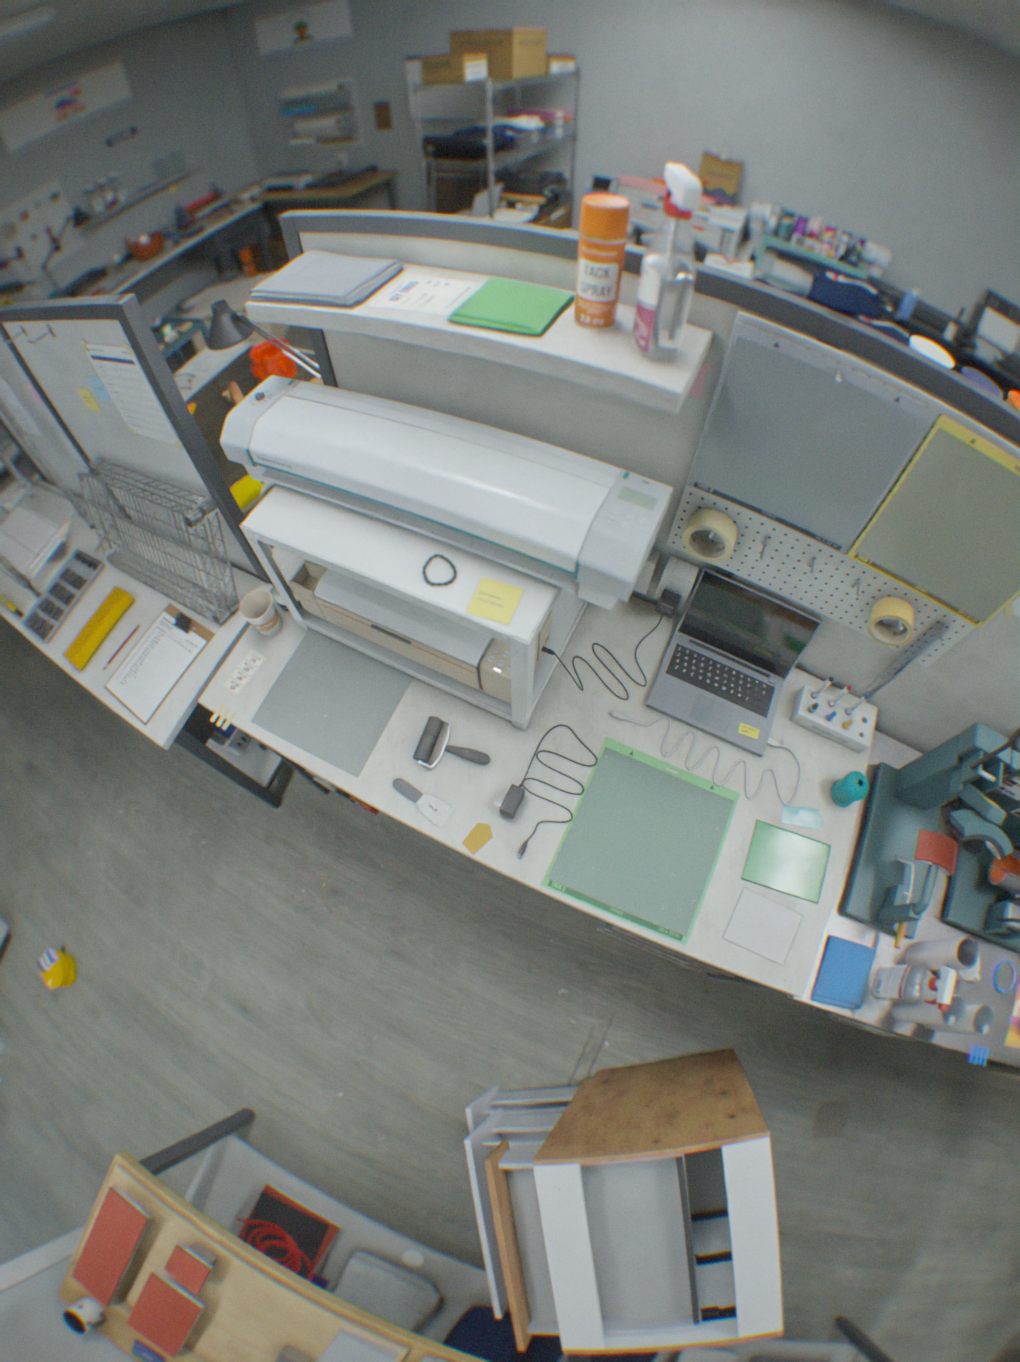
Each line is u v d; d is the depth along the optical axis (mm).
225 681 1316
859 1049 1640
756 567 1110
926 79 1321
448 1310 1108
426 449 907
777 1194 1407
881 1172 1389
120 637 1424
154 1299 624
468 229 742
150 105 2208
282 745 1246
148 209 2869
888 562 890
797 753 1235
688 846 1147
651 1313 774
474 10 1918
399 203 3559
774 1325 626
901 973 985
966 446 626
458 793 1202
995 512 676
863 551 905
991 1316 873
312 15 2043
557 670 1327
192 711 1408
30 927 1793
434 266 838
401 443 915
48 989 1684
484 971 1834
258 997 1763
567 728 1266
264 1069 1643
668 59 1926
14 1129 1358
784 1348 942
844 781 1132
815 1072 1618
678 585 1253
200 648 1400
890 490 787
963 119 1398
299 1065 1660
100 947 1793
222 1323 664
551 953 1862
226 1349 623
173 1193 859
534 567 943
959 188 1769
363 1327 713
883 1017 1039
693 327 744
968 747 976
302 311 790
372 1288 1053
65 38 1024
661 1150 903
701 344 721
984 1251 1087
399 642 1200
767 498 926
